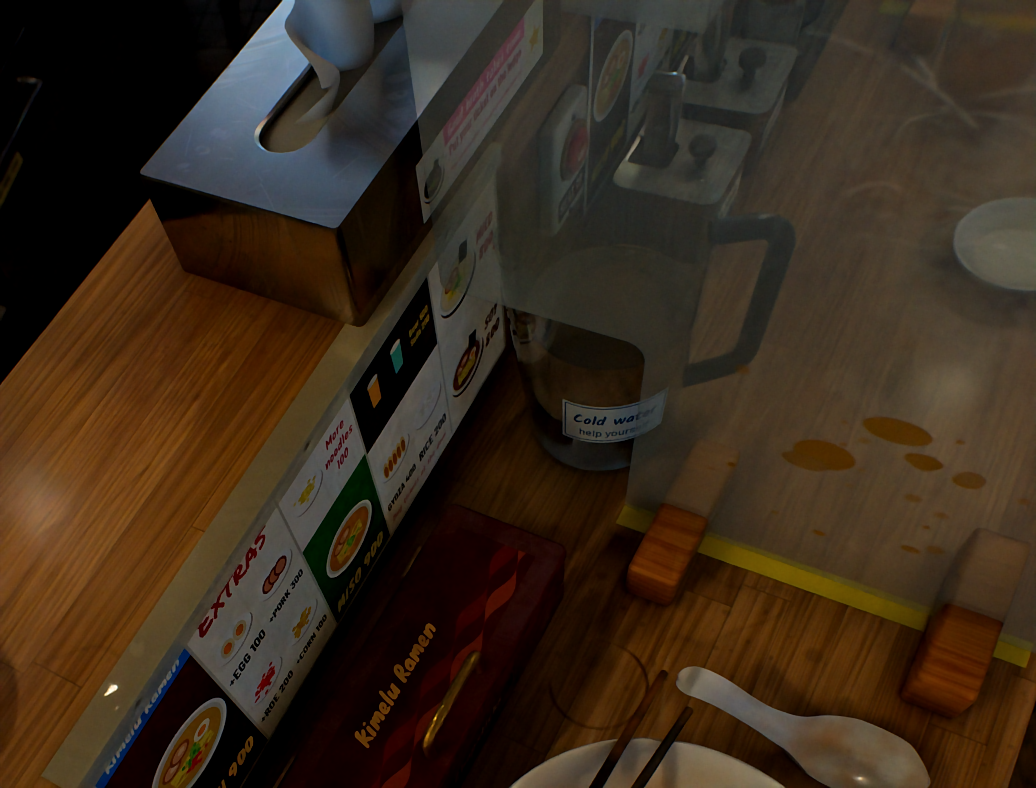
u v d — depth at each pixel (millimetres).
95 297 555
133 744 449
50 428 517
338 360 499
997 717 548
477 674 550
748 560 618
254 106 496
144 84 2254
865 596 593
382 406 546
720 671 590
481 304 619
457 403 652
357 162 462
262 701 561
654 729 582
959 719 551
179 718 479
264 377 503
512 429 698
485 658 553
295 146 485
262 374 504
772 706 575
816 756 553
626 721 588
